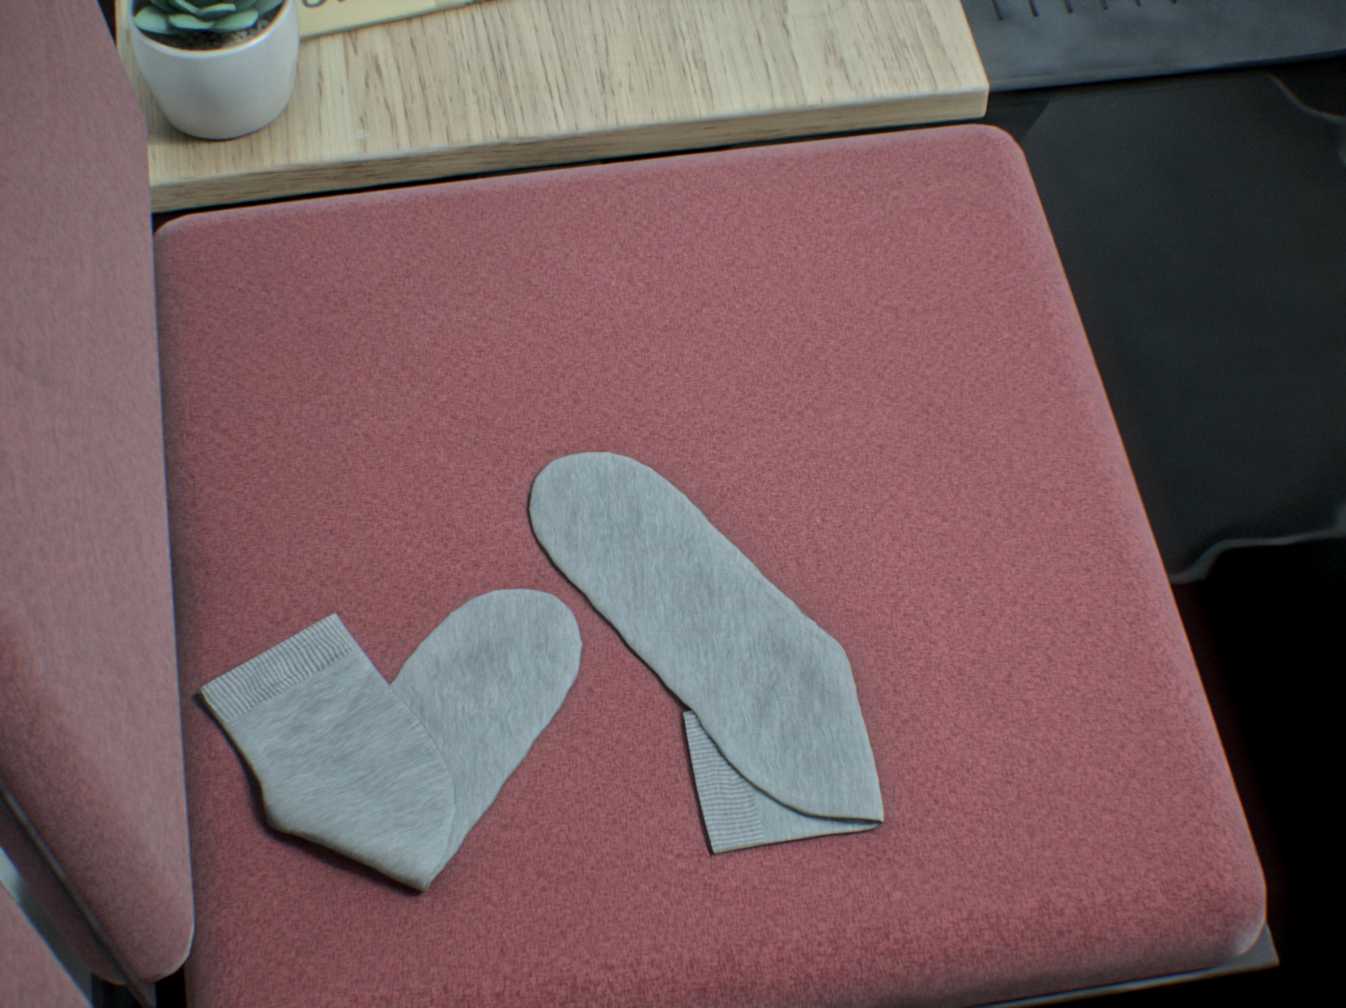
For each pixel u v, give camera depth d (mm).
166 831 908
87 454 909
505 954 997
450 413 1154
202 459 1138
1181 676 1077
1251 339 1774
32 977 705
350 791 1030
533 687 1066
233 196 1303
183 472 1137
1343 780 1566
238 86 1265
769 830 1027
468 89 1324
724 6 1362
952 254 1212
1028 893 1013
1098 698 1067
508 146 1308
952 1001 1019
